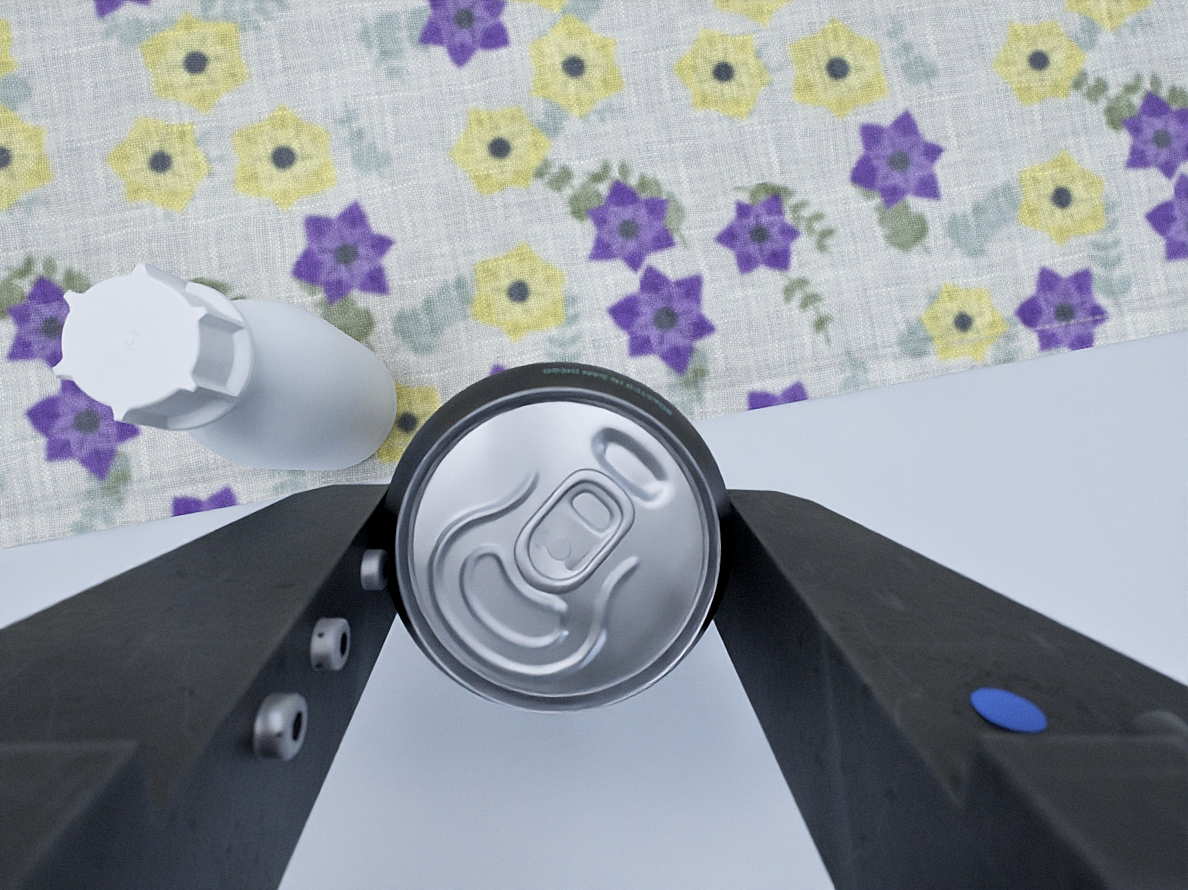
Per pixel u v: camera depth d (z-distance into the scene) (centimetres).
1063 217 20.6
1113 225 20.6
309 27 19.9
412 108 19.9
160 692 5.9
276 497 19.2
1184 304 20.6
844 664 6.8
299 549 8.8
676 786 19.4
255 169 19.7
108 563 19.1
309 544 9.0
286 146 19.7
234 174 19.6
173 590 7.7
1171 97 20.9
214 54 19.8
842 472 20.0
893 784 5.8
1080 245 20.6
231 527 9.5
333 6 20.0
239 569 8.2
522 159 20.0
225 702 5.8
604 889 19.2
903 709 6.0
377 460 19.4
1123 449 20.4
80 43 19.6
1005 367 20.4
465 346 19.7
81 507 19.0
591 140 20.1
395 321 19.6
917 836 5.5
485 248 19.8
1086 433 20.4
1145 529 20.3
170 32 19.8
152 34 19.7
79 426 19.1
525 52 20.2
